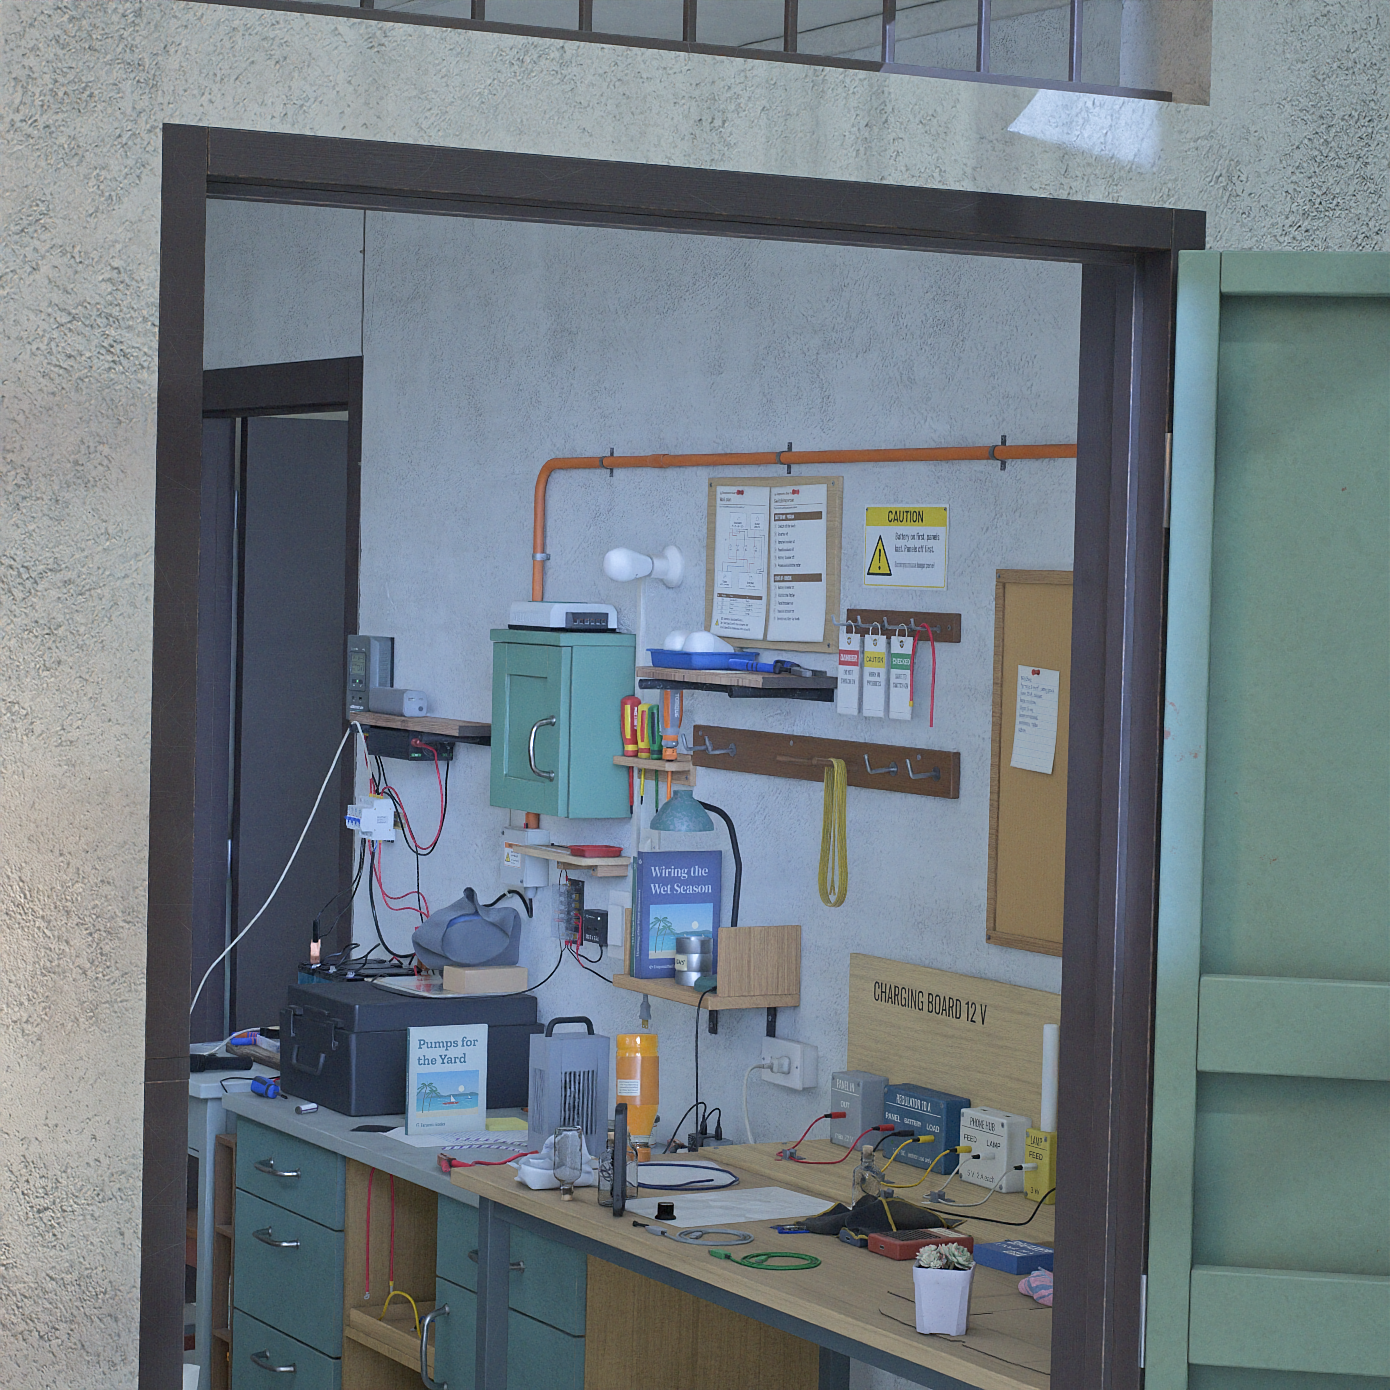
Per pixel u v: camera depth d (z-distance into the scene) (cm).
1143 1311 348.0
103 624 294.9
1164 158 344.1
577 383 649.6
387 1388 630.7
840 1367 557.2
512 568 672.9
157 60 295.0
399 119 305.6
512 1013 654.5
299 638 840.0
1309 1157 343.9
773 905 587.6
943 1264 428.4
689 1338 555.3
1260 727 343.5
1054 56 518.4
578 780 623.8
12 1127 293.0
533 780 632.7
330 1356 629.7
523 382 668.8
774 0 545.8
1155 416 347.2
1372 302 340.3
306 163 301.7
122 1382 298.6
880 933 558.8
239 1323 664.5
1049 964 518.6
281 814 839.7
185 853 299.2
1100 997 352.7
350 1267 626.3
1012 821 525.1
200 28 296.6
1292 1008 340.3
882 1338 425.8
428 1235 633.2
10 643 291.1
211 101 297.4
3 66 288.7
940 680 544.1
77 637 293.9
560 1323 550.2
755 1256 468.4
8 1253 293.3
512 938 662.9
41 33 290.1
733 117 321.2
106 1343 297.8
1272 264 338.5
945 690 542.9
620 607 634.8
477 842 685.6
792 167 324.4
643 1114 537.0
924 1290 422.5
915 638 542.5
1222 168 347.5
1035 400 522.3
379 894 725.6
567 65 313.0
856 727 565.2
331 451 842.1
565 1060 589.2
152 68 294.8
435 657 702.5
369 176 304.5
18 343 290.4
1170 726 341.7
